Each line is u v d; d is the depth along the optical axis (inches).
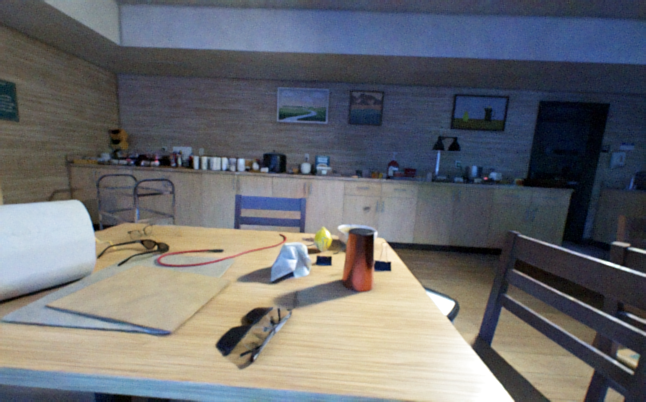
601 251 143.43
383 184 122.83
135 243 35.80
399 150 153.36
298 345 17.51
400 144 152.85
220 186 126.41
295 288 25.36
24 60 107.35
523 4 98.96
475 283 94.71
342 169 155.61
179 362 15.56
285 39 110.72
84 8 96.22
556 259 29.72
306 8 108.54
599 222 151.30
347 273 25.88
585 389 50.08
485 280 97.74
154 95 155.08
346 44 109.94
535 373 53.47
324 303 22.91
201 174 125.98
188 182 126.82
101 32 103.94
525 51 107.32
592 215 153.78
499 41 107.22
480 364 16.62
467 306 78.45
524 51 107.33
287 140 155.39
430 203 123.12
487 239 124.35
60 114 123.14
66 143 126.78
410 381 15.03
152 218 99.40
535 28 105.96
